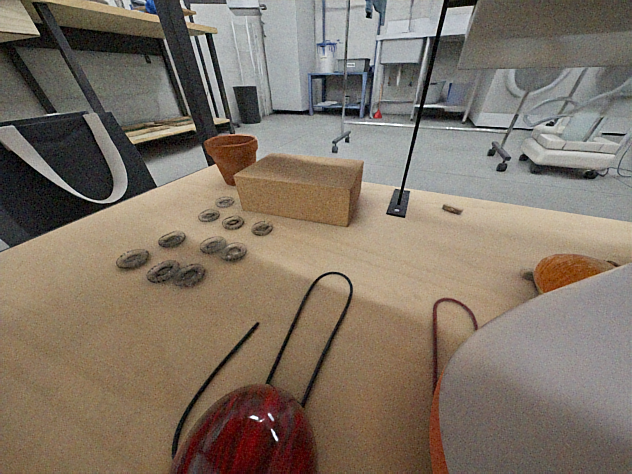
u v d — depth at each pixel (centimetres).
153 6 140.9
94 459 15.3
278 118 325.0
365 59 282.6
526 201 106.2
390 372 19.5
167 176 139.4
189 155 176.3
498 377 8.2
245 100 271.7
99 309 25.2
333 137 221.0
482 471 7.7
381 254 32.3
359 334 22.4
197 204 45.7
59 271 30.3
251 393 12.6
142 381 19.1
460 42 274.2
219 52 256.1
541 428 6.4
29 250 34.1
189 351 21.2
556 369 6.6
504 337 9.1
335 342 21.7
